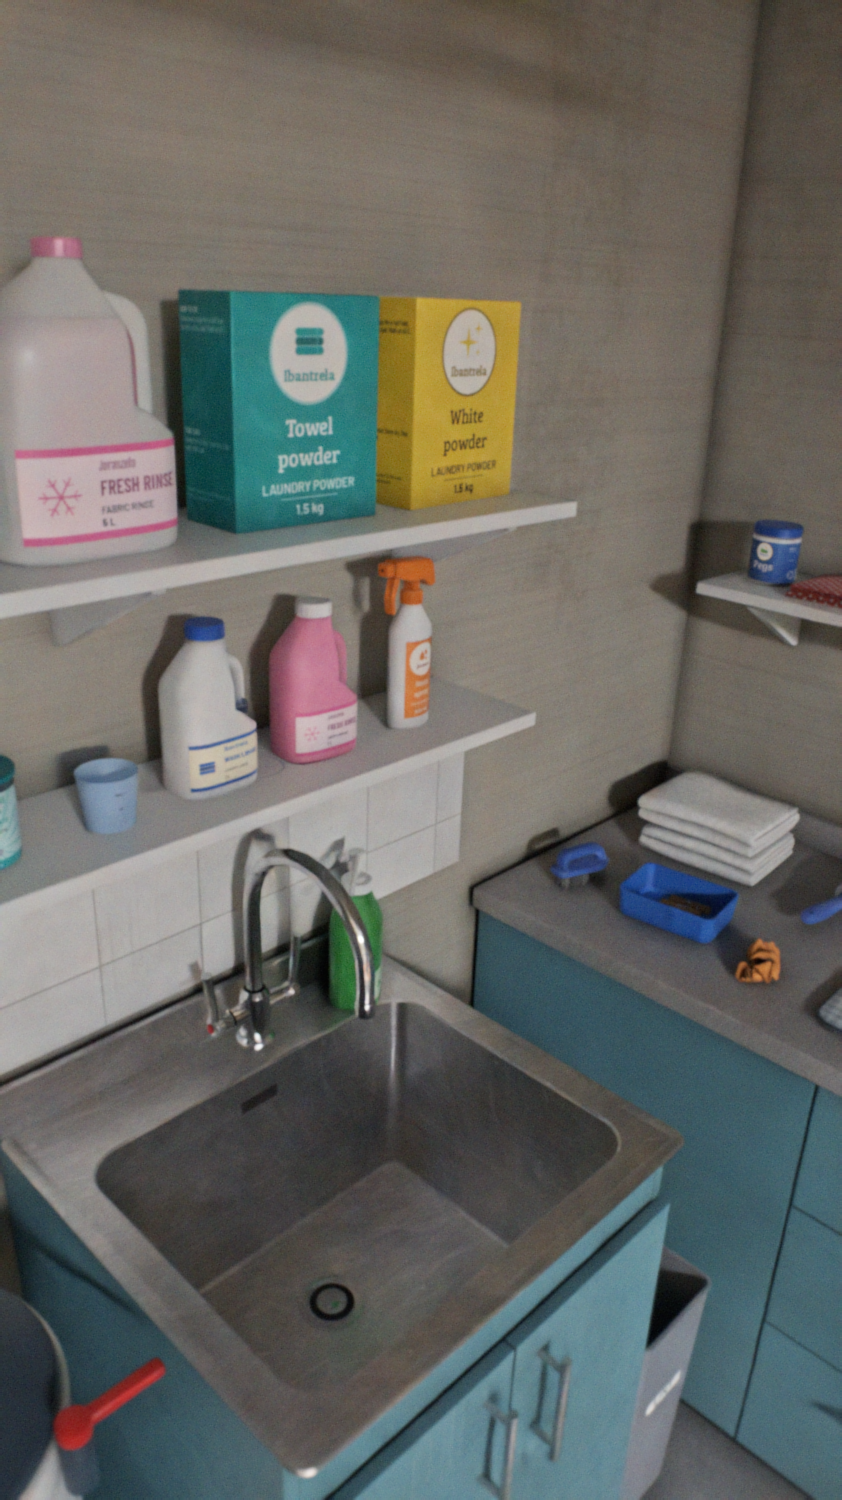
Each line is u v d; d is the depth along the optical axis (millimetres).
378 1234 1567
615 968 1679
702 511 2064
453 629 1655
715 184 1806
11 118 994
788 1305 1625
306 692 1288
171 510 1042
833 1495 1653
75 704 1226
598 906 1820
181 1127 1365
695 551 2096
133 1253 1152
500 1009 1924
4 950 1242
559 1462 1390
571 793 2030
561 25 1452
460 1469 1178
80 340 919
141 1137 1322
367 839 1641
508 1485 1178
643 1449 1687
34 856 1089
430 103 1335
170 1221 1392
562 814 2029
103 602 1079
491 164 1436
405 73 1295
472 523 1257
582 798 2063
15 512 939
